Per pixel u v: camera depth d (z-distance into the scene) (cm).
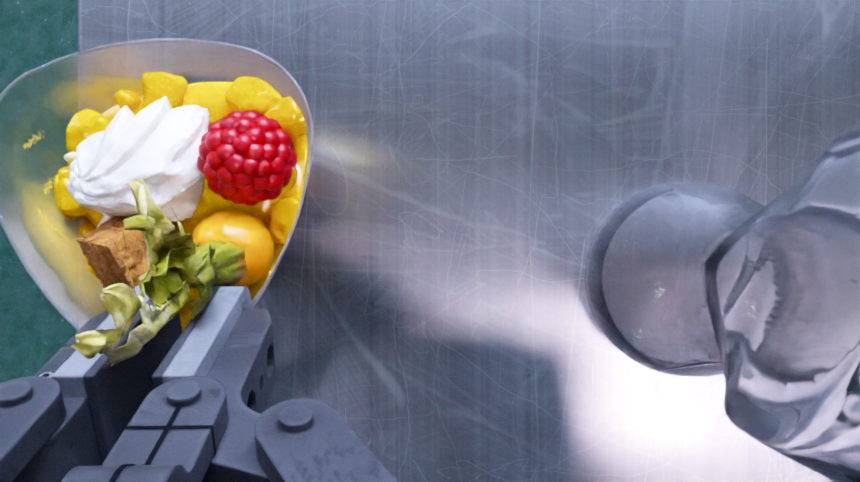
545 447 20.8
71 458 10.3
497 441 20.9
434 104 21.0
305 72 21.2
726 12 20.5
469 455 20.9
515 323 20.9
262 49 21.3
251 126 14.6
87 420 10.8
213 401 9.9
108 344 10.2
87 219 17.4
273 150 14.7
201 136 15.4
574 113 20.7
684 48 20.5
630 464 20.7
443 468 21.0
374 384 21.1
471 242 20.9
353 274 21.1
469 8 20.9
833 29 20.3
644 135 20.6
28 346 108.8
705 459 20.5
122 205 14.6
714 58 20.5
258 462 9.4
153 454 8.7
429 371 21.0
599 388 20.7
